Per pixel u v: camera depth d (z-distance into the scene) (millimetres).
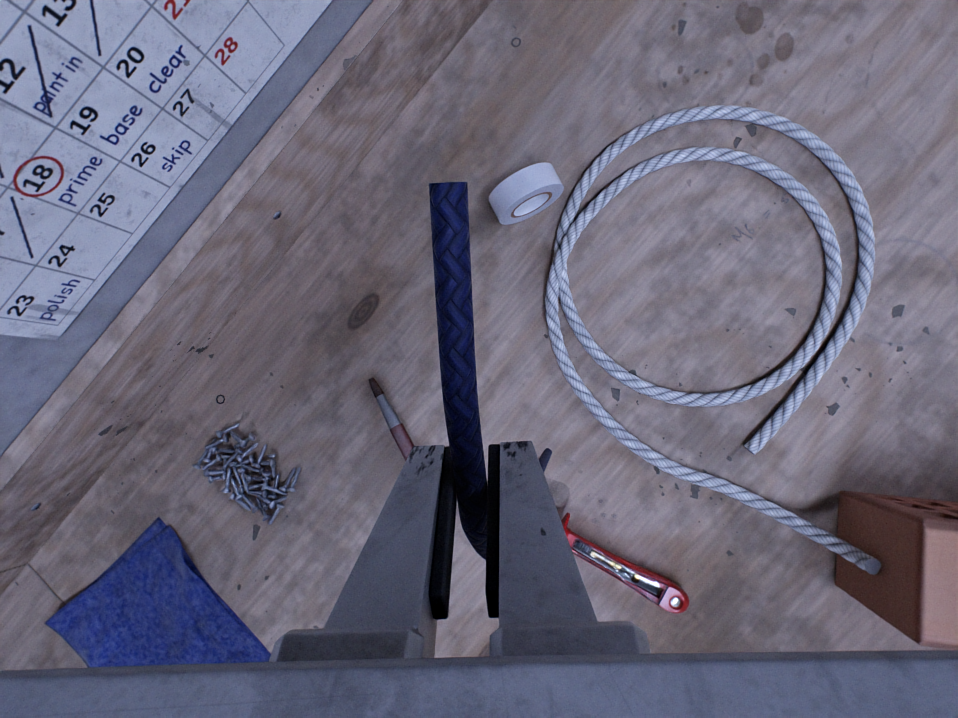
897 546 380
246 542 537
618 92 514
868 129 482
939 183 471
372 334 532
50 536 566
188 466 550
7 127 303
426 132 537
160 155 387
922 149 475
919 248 470
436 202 80
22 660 561
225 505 542
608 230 507
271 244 521
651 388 483
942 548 351
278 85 432
